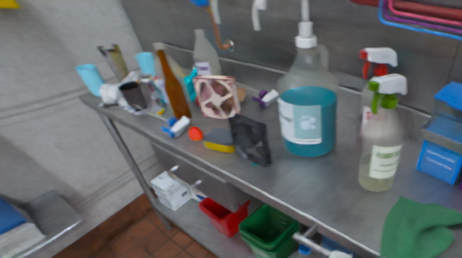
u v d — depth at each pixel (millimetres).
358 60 786
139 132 939
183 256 1704
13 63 1099
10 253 1139
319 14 752
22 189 1279
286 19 821
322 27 775
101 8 1208
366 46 742
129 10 1244
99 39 1244
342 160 774
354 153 794
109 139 1483
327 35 784
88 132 1382
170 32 1173
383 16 663
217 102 880
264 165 749
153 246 1752
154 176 1845
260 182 721
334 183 716
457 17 554
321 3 727
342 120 907
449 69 659
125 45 1328
